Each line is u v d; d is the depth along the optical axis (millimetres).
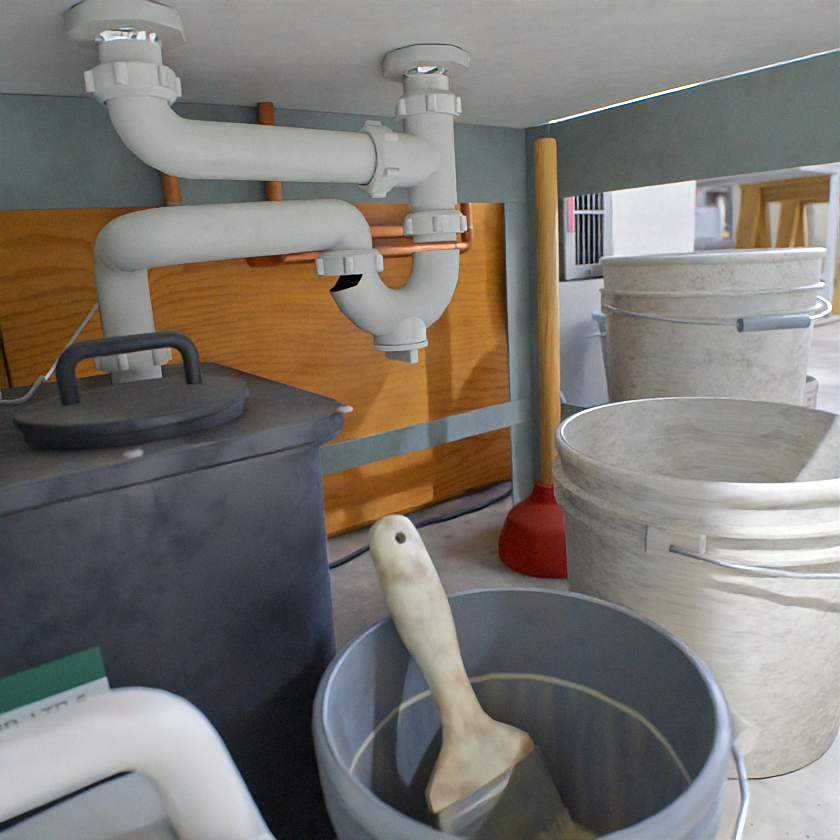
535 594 395
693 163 657
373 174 486
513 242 854
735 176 3081
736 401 589
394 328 516
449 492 1006
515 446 921
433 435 828
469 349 980
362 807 243
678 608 422
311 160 450
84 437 304
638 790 370
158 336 358
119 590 305
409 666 388
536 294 876
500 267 988
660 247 1478
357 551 845
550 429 765
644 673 356
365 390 885
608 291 904
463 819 325
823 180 3105
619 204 1370
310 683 382
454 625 370
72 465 281
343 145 461
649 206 1430
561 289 1310
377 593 749
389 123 715
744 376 813
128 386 377
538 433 927
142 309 481
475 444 1020
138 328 480
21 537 276
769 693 421
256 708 363
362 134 477
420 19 424
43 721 183
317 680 385
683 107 653
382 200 727
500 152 813
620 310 867
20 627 282
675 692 332
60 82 495
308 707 384
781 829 405
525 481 946
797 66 555
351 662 346
